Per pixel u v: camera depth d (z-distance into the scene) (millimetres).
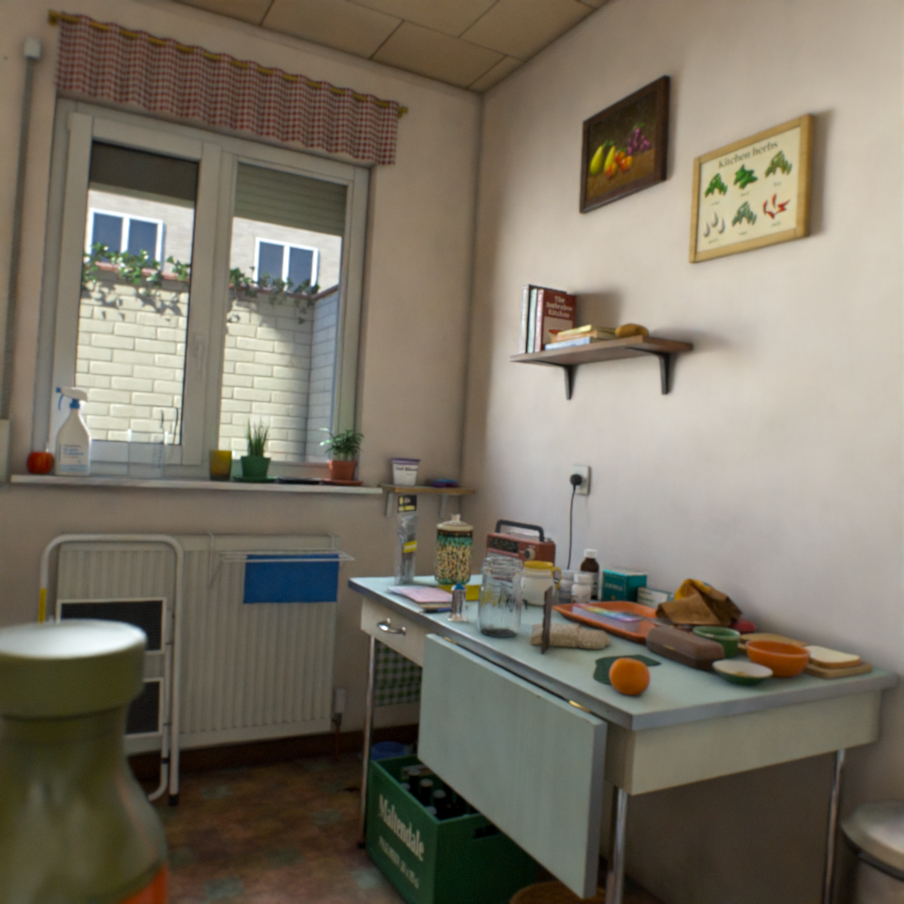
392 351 2832
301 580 2392
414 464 2745
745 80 1829
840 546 1551
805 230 1645
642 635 1544
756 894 1675
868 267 1527
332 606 2624
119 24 2363
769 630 1692
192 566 2405
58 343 2351
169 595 2372
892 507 1458
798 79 1694
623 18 2247
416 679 2277
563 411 2414
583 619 1689
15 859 198
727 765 1255
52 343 2365
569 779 1192
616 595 1966
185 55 2420
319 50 2666
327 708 2624
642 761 1167
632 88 2197
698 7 1977
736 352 1817
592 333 2071
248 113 2498
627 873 2041
